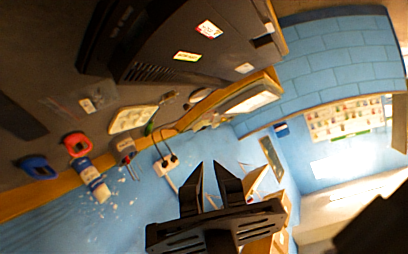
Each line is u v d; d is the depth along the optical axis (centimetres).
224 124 109.5
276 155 247.4
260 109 117.1
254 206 14.6
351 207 277.6
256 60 30.2
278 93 92.3
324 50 85.5
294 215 268.3
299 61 91.2
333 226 221.4
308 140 285.8
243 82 49.7
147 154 37.6
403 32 93.7
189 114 52.1
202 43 10.4
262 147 191.0
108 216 18.5
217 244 11.4
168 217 50.6
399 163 333.4
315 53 87.0
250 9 7.7
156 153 43.3
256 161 167.4
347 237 6.8
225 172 15.1
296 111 123.6
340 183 357.7
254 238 16.8
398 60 89.6
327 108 245.7
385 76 103.2
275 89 81.7
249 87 55.7
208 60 17.2
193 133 71.2
